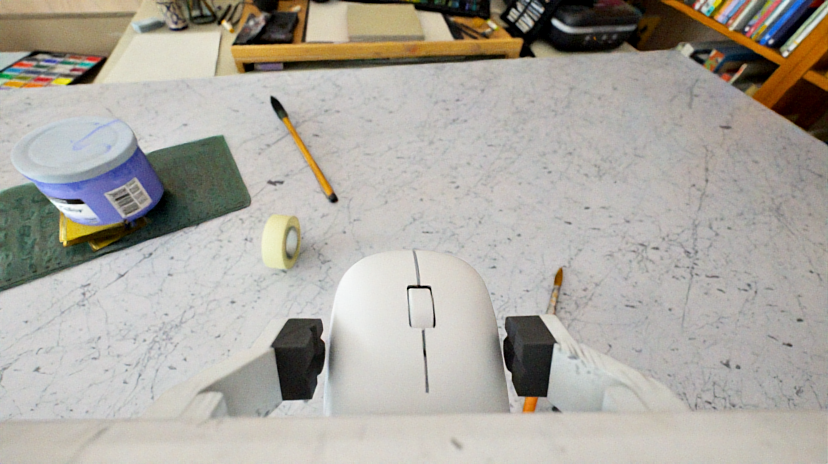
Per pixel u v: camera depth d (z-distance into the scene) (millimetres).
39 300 322
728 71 1110
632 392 71
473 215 427
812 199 490
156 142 472
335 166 466
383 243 390
